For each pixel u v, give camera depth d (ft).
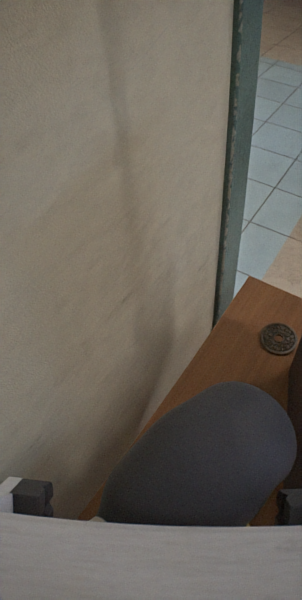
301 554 0.260
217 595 0.219
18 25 0.588
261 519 1.049
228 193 1.563
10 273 0.806
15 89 0.640
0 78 0.607
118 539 0.282
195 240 1.525
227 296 2.070
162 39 0.898
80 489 1.536
